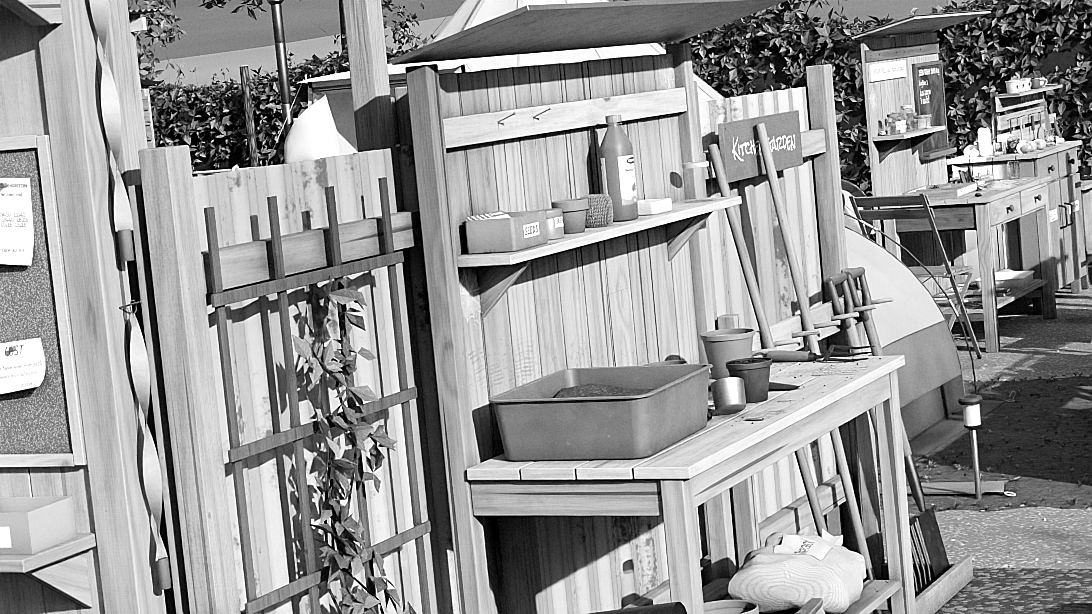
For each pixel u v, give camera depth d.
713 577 5.887
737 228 6.025
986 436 9.208
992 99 13.907
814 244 6.916
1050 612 6.391
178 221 3.883
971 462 8.691
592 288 5.261
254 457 4.214
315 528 4.359
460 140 4.667
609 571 5.520
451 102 4.690
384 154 4.633
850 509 6.330
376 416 4.568
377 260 4.427
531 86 5.021
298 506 4.341
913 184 12.255
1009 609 6.466
